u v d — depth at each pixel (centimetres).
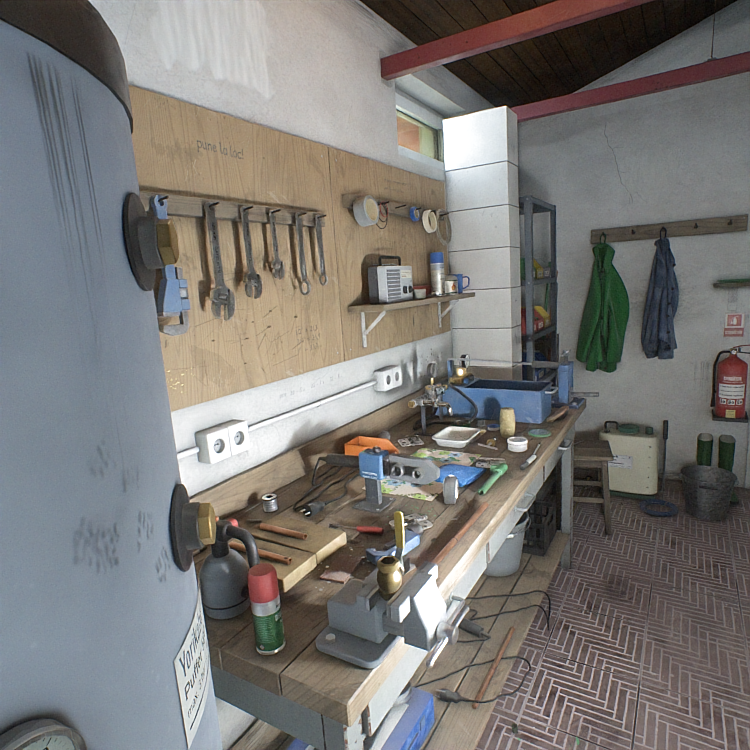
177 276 121.3
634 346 359.9
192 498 135.1
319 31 175.2
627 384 367.0
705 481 320.2
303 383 176.2
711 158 317.0
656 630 214.6
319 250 168.6
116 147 49.0
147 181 120.1
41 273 38.4
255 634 89.7
